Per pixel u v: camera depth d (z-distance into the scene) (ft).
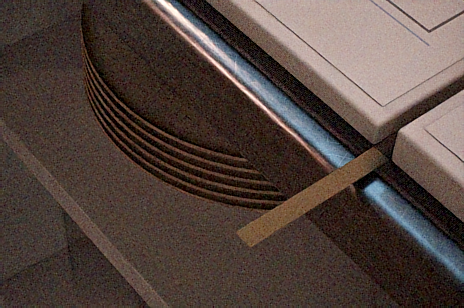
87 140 2.049
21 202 2.553
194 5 1.155
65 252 2.769
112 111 1.906
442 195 0.986
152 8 1.172
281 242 1.920
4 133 2.091
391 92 1.043
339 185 1.002
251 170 1.798
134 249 1.893
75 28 2.246
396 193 1.015
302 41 1.084
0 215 2.533
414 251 0.983
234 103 1.119
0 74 2.149
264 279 1.867
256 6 1.114
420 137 0.990
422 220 0.996
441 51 1.084
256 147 1.123
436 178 0.982
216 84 1.131
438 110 1.014
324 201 1.065
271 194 1.872
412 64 1.070
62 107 2.100
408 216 0.998
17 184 2.502
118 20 1.244
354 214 1.032
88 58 1.914
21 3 2.156
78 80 2.149
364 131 1.036
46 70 2.163
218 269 1.875
